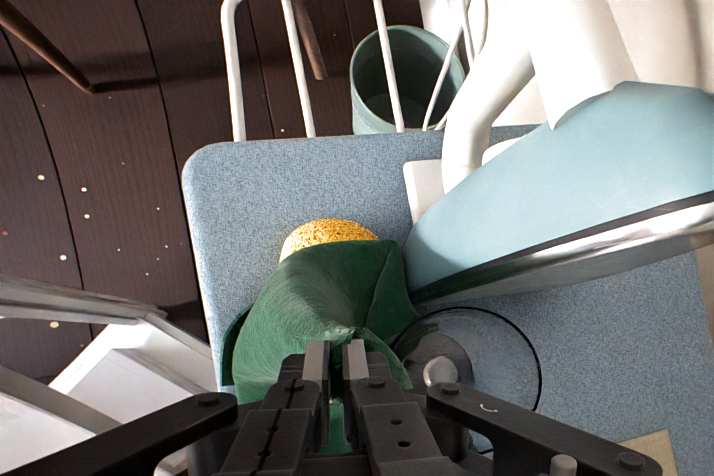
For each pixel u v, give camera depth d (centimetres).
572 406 40.9
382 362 16.5
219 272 35.8
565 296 41.2
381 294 33.1
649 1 54.5
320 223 34.9
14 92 112.4
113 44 116.5
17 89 112.5
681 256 43.6
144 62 117.5
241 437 9.9
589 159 17.8
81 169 113.6
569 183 18.4
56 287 73.9
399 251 35.0
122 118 115.8
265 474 8.4
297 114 123.8
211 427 11.7
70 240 112.4
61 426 35.4
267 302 23.8
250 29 122.6
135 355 95.4
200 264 35.8
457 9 111.2
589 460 10.6
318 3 126.2
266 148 36.9
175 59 118.8
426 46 108.8
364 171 38.3
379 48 108.3
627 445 41.5
